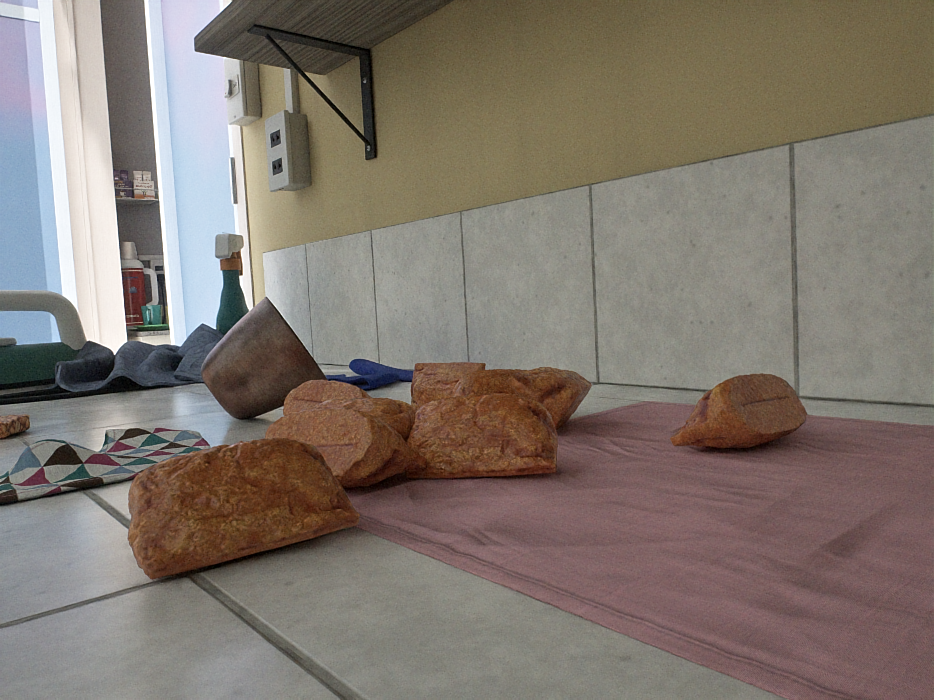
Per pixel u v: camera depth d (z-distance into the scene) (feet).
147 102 10.474
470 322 2.761
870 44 1.622
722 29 1.898
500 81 2.568
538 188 2.470
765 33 1.809
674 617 0.619
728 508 0.918
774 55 1.796
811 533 0.808
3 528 1.006
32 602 0.732
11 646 0.632
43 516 1.059
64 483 1.204
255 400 1.857
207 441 1.625
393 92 3.082
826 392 1.737
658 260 2.078
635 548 0.793
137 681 0.561
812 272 1.738
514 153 2.545
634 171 2.157
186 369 3.072
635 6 2.101
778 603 0.635
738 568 0.720
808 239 1.738
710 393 1.220
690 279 2.002
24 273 7.874
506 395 1.177
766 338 1.844
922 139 1.529
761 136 1.842
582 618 0.634
